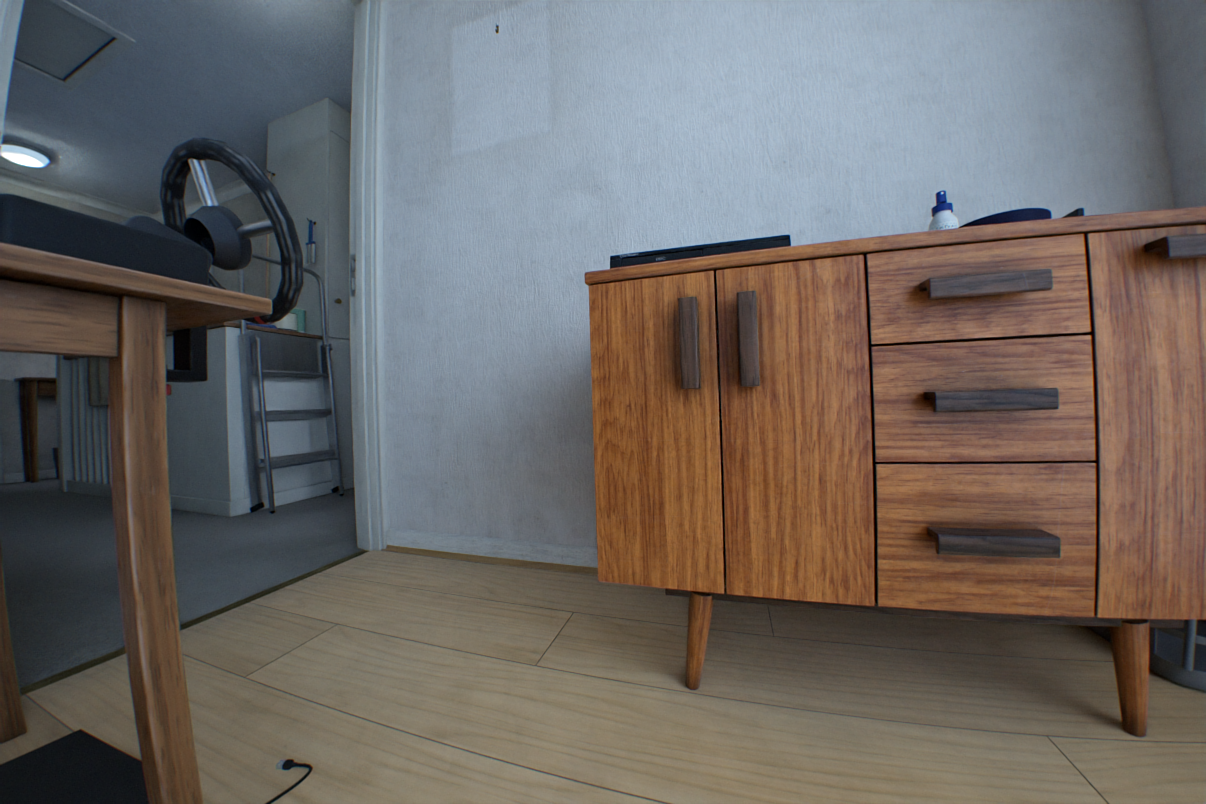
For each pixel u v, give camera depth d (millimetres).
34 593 921
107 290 305
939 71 863
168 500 344
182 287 343
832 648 715
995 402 441
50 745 459
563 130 1133
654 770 485
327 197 2224
